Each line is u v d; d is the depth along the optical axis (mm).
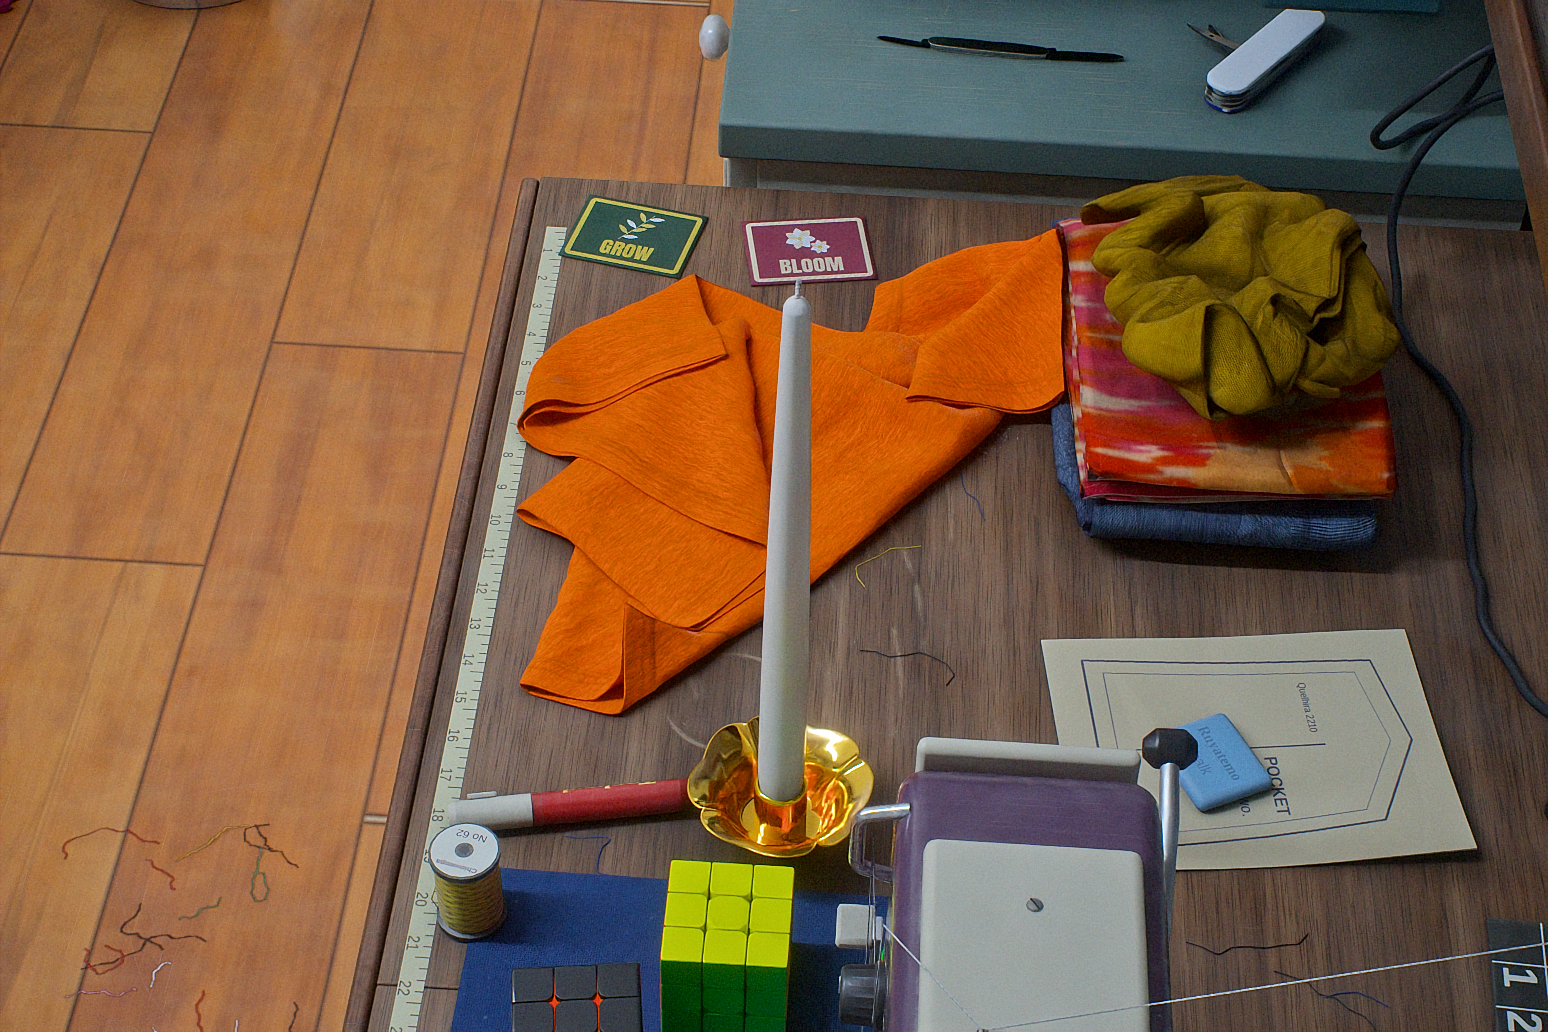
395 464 2587
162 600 2454
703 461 1477
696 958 1188
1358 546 1430
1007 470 1496
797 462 1132
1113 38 1722
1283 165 1647
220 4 3116
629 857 1300
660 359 1516
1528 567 1452
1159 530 1426
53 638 2418
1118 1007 940
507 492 1474
